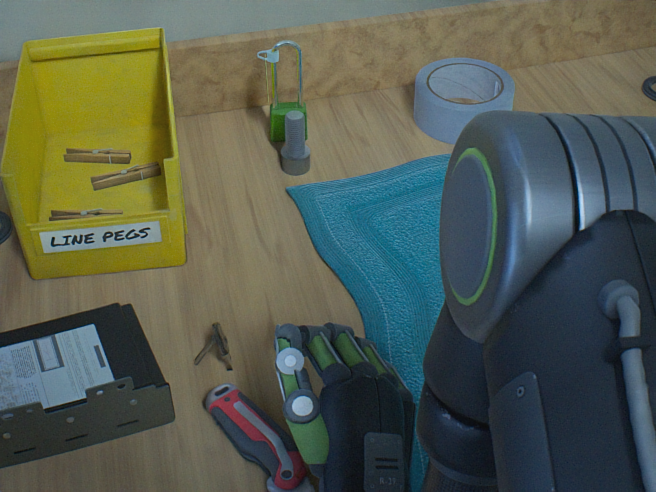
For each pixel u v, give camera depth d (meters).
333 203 0.841
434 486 0.379
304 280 0.754
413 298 0.721
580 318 0.257
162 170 0.900
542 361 0.256
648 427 0.216
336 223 0.814
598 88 1.003
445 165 0.882
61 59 0.922
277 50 0.904
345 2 1.006
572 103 0.979
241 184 0.881
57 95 0.939
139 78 0.945
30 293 0.746
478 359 0.330
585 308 0.259
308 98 1.014
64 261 0.754
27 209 0.787
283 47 0.978
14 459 0.574
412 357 0.661
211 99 0.991
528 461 0.239
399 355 0.664
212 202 0.857
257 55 0.906
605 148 0.300
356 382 0.525
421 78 0.962
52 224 0.732
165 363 0.673
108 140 0.951
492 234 0.295
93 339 0.636
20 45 0.956
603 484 0.215
